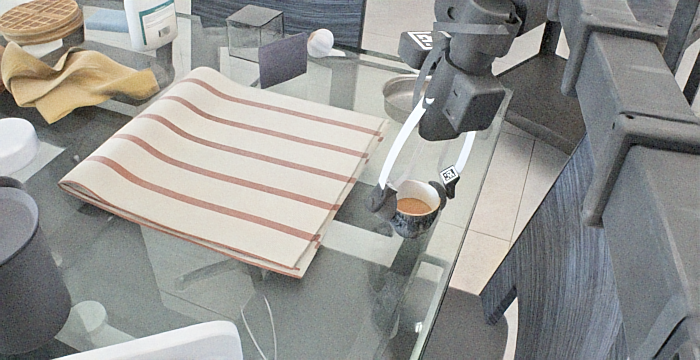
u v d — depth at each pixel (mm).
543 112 1987
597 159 258
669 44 1442
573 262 685
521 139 2189
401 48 596
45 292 533
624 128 208
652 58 274
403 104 940
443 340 922
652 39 290
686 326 145
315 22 1338
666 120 228
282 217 714
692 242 168
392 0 3221
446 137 594
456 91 525
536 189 1957
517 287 855
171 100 882
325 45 1023
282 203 735
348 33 1298
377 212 673
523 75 2192
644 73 260
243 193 749
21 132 789
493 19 474
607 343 443
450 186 676
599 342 469
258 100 921
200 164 792
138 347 385
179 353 401
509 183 1977
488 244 1744
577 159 755
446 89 535
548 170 2044
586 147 736
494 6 479
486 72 527
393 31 2892
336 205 741
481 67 518
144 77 920
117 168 755
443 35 606
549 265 761
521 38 2910
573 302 630
